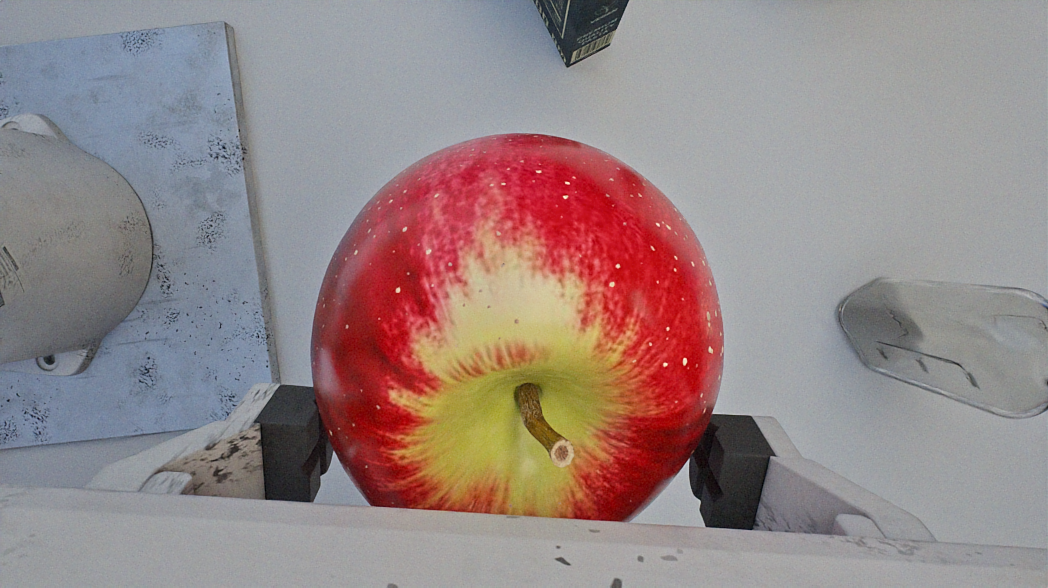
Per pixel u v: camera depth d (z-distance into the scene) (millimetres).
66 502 82
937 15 486
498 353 93
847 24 487
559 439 102
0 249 364
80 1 487
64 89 478
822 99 491
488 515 87
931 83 490
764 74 490
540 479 118
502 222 95
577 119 492
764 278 500
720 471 122
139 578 72
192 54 476
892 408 507
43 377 493
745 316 502
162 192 483
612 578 77
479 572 76
